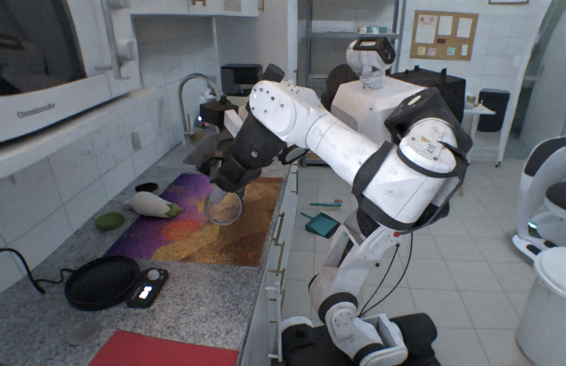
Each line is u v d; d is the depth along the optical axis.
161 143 1.552
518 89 3.479
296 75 2.615
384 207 0.467
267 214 1.099
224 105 0.656
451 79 0.826
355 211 1.123
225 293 0.783
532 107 4.289
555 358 1.456
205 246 0.942
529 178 2.191
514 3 3.117
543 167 2.141
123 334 0.665
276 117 0.524
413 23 3.308
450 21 3.254
